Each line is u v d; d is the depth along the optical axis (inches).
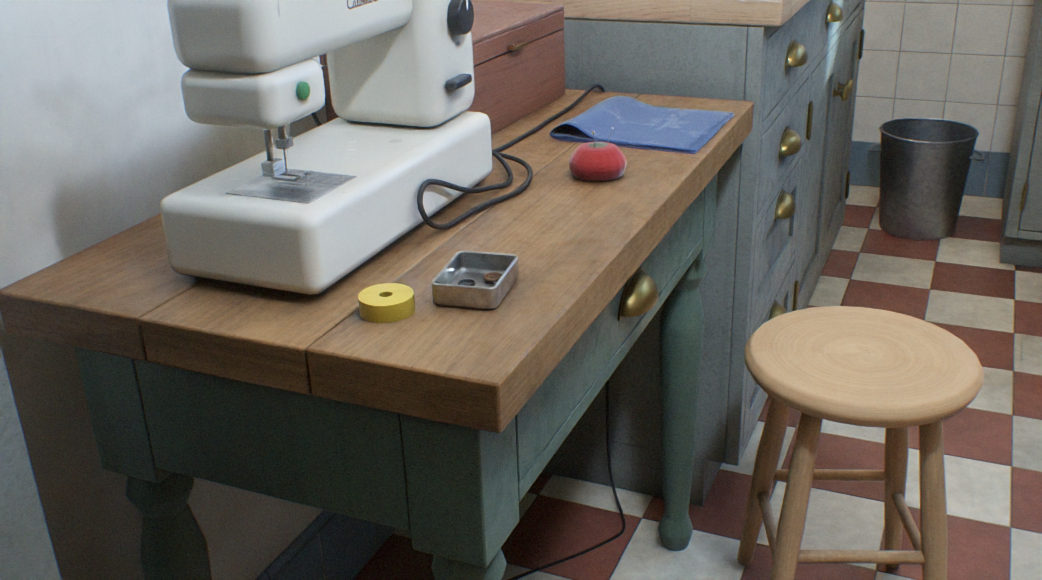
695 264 61.89
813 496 75.50
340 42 38.08
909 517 62.39
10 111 39.87
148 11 45.70
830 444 81.62
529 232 42.43
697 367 64.77
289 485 38.72
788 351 57.51
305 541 62.61
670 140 53.05
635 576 68.19
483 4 62.38
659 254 51.88
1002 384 89.17
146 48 45.89
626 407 74.17
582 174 47.83
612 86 65.39
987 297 105.03
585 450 77.07
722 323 68.64
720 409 71.18
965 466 78.29
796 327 60.14
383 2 40.16
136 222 46.73
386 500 37.00
